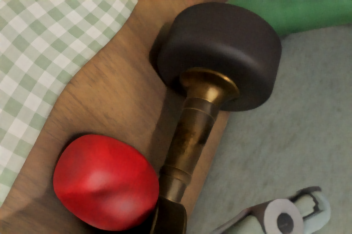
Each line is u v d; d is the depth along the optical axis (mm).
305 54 333
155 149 252
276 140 285
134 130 235
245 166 291
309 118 274
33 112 173
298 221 80
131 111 233
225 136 336
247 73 186
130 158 162
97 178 147
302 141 264
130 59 233
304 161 249
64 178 157
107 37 214
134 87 235
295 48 351
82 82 201
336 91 270
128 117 230
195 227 281
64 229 189
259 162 282
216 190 295
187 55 200
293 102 301
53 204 184
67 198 152
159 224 166
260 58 182
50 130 183
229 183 290
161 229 164
